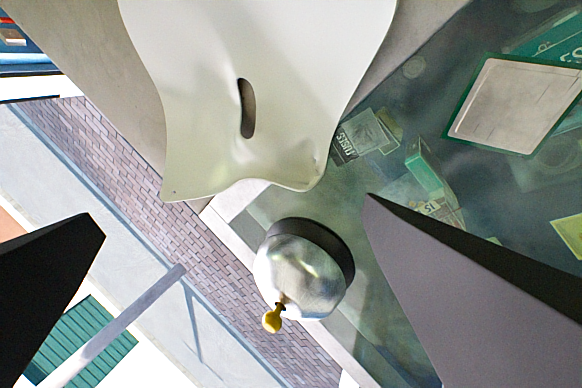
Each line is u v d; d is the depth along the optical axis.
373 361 0.260
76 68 0.222
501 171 0.448
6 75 1.178
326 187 1.260
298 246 0.154
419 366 1.640
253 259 0.242
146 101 0.198
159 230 2.630
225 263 2.265
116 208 2.923
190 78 0.149
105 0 0.164
